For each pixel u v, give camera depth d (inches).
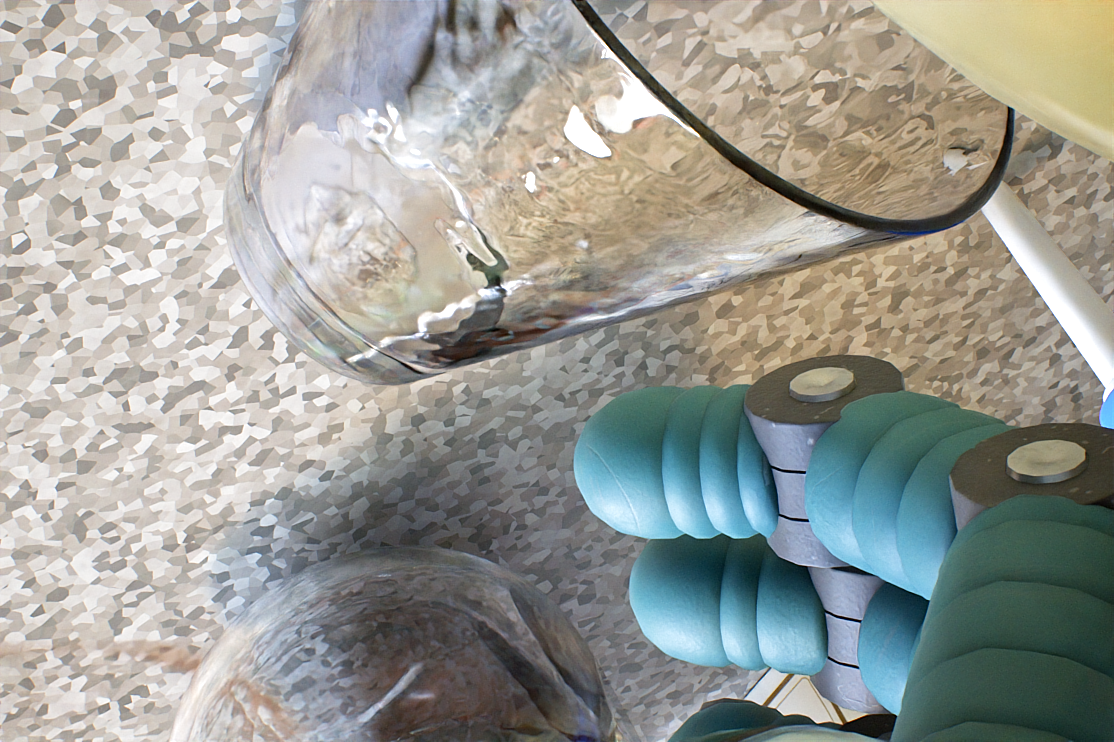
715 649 7.66
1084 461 6.34
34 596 16.79
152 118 14.22
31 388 15.38
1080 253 18.83
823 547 7.09
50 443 15.79
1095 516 6.13
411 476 17.50
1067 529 6.06
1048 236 17.29
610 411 7.33
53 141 14.05
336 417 16.73
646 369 17.71
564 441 17.92
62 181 14.29
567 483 18.30
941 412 6.82
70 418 15.70
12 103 13.74
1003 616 5.71
